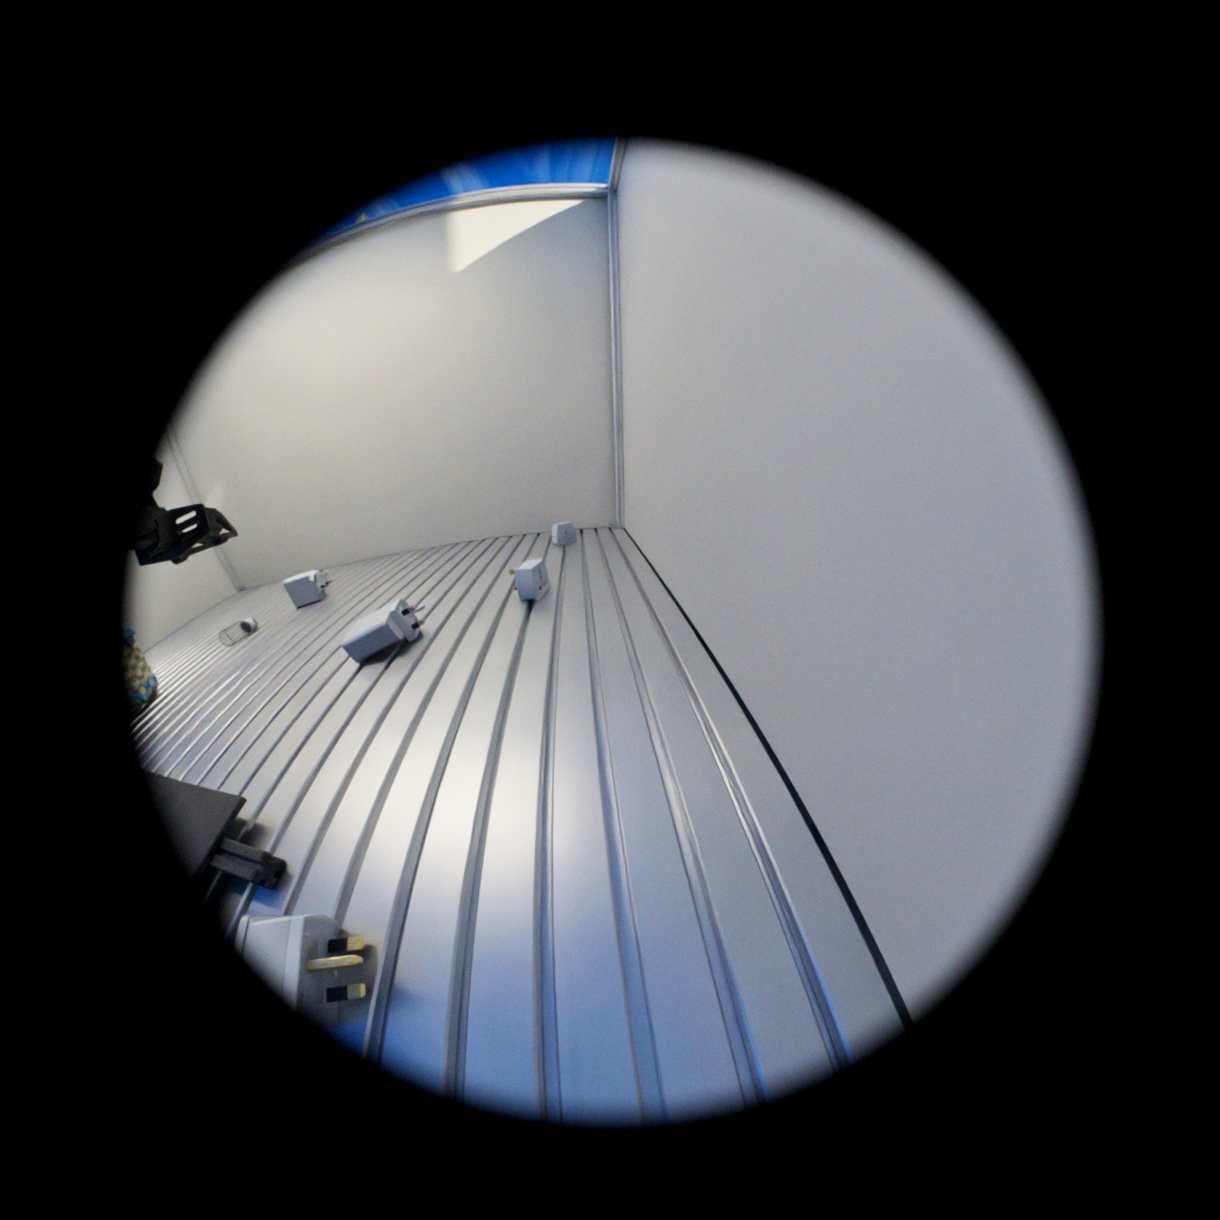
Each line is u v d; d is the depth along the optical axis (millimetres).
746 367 144
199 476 398
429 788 159
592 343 493
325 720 198
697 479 258
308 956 50
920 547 72
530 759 181
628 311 386
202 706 190
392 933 87
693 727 201
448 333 428
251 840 99
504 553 594
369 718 205
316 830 119
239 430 388
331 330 347
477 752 184
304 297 276
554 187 257
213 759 138
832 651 122
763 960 80
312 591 428
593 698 245
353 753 173
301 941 50
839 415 92
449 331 426
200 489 418
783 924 98
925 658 74
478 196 244
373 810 140
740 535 199
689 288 176
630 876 120
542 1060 55
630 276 329
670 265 193
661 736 199
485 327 437
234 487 461
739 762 173
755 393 144
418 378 471
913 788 75
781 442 134
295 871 95
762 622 184
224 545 535
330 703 218
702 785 162
